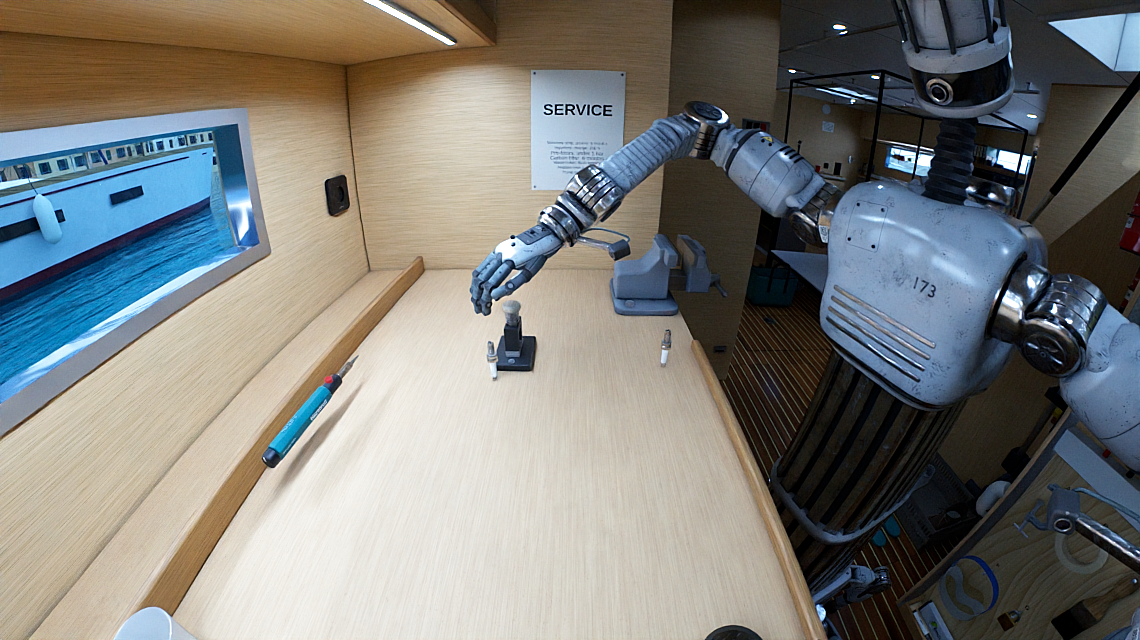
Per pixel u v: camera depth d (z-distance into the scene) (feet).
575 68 2.506
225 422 1.416
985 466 3.443
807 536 2.114
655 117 2.683
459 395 1.772
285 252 2.043
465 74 2.492
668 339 1.937
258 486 1.152
